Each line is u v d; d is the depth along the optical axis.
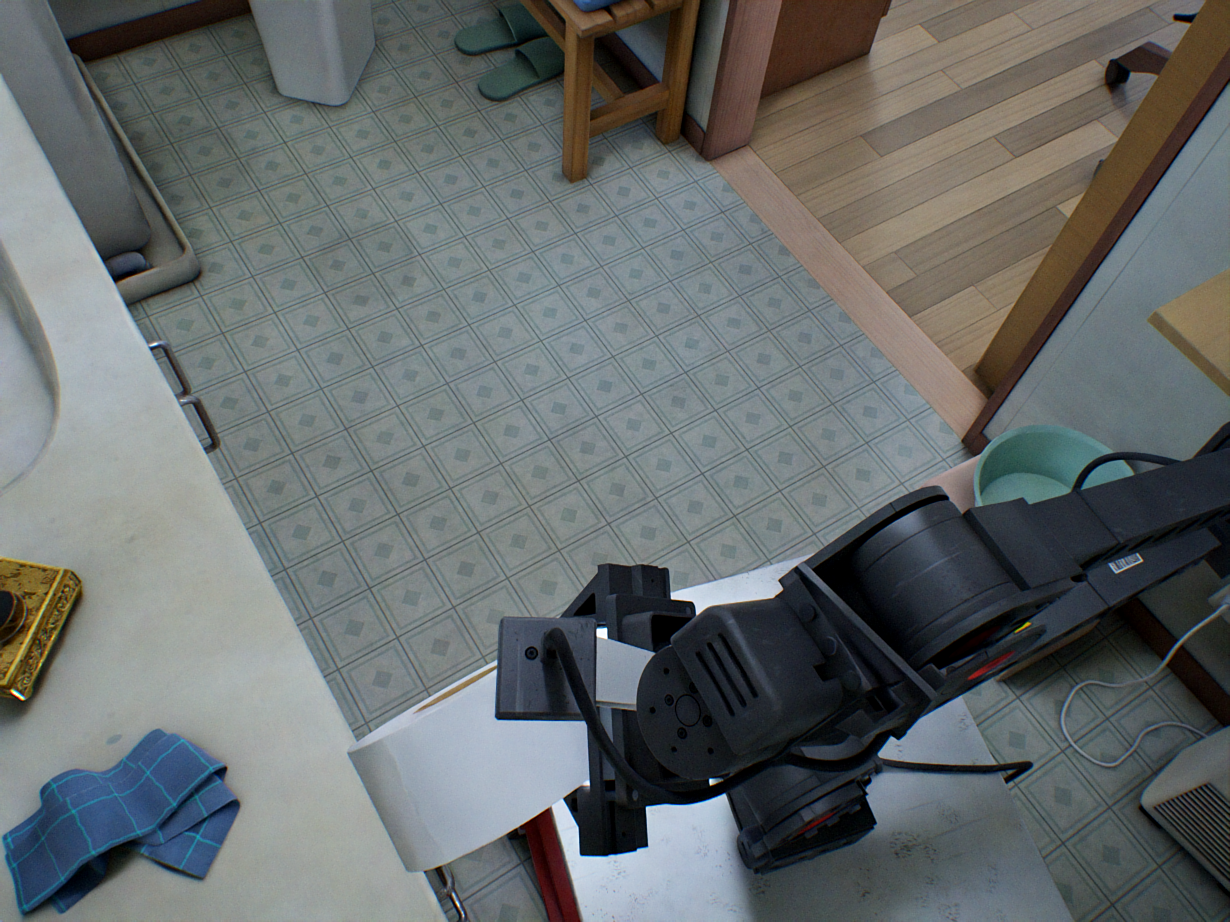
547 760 0.551
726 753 0.438
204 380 1.931
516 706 0.447
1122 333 1.547
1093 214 1.649
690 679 0.451
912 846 0.870
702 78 2.183
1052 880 0.864
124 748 0.836
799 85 2.445
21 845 0.789
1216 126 1.289
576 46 1.950
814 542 1.845
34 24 1.593
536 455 1.898
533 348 2.018
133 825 0.791
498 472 1.874
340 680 1.666
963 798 0.892
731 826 0.867
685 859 0.852
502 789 0.541
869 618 0.486
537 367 1.996
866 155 2.343
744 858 0.827
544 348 2.020
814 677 0.443
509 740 0.546
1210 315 1.139
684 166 2.291
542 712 0.448
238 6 2.410
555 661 0.446
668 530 1.838
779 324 2.088
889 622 0.459
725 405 1.981
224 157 2.210
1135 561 0.766
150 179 2.087
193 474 0.962
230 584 0.910
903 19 2.587
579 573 1.785
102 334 1.032
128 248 1.991
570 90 2.048
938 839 0.874
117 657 0.872
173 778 0.811
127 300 1.990
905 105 2.433
